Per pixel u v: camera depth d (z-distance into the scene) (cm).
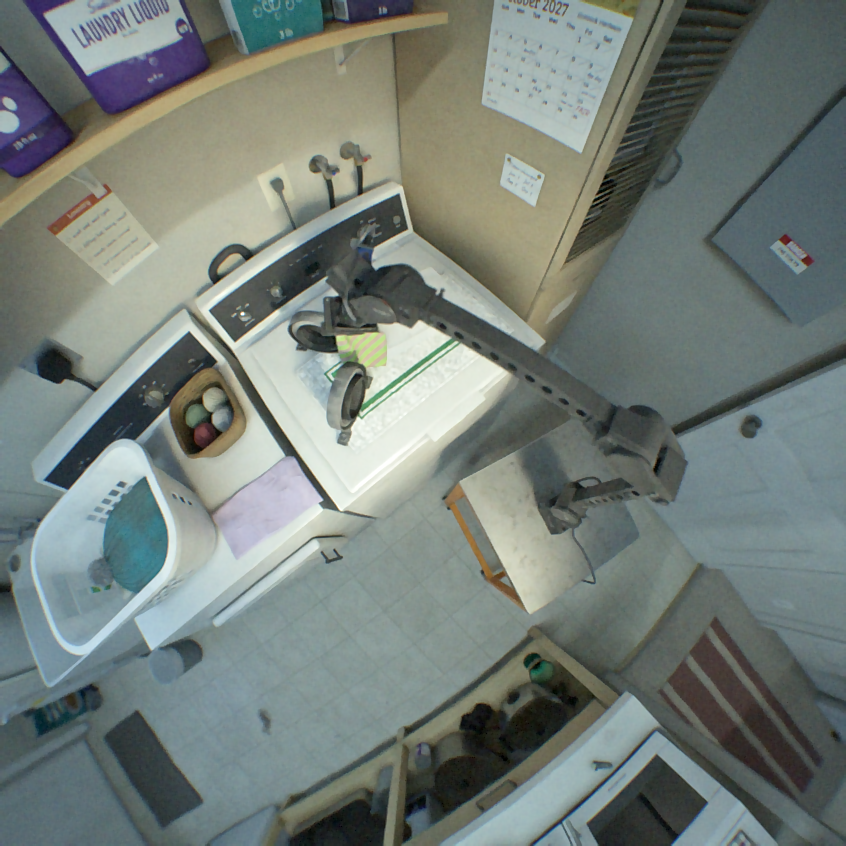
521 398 177.7
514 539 86.6
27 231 34.1
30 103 16.9
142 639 100.7
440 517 160.8
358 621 146.2
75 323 52.6
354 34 29.8
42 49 20.6
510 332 81.3
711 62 33.7
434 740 114.7
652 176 63.5
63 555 50.6
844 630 84.0
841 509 61.4
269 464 75.2
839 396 49.9
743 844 27.0
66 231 39.2
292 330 71.0
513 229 72.5
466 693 134.9
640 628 140.9
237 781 115.3
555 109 40.1
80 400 66.2
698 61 31.3
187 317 68.9
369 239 53.1
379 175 84.4
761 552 99.8
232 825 106.3
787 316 61.3
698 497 121.2
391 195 81.3
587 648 139.6
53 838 71.4
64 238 39.7
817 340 57.1
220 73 25.4
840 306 48.2
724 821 29.4
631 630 140.9
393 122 69.7
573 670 91.1
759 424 75.0
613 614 144.2
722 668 129.1
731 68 37.7
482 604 148.5
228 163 53.3
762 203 46.6
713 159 53.3
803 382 56.8
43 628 68.5
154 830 101.1
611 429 36.9
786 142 39.2
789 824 35.5
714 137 49.6
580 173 47.1
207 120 42.9
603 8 23.9
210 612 73.6
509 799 53.7
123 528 56.2
